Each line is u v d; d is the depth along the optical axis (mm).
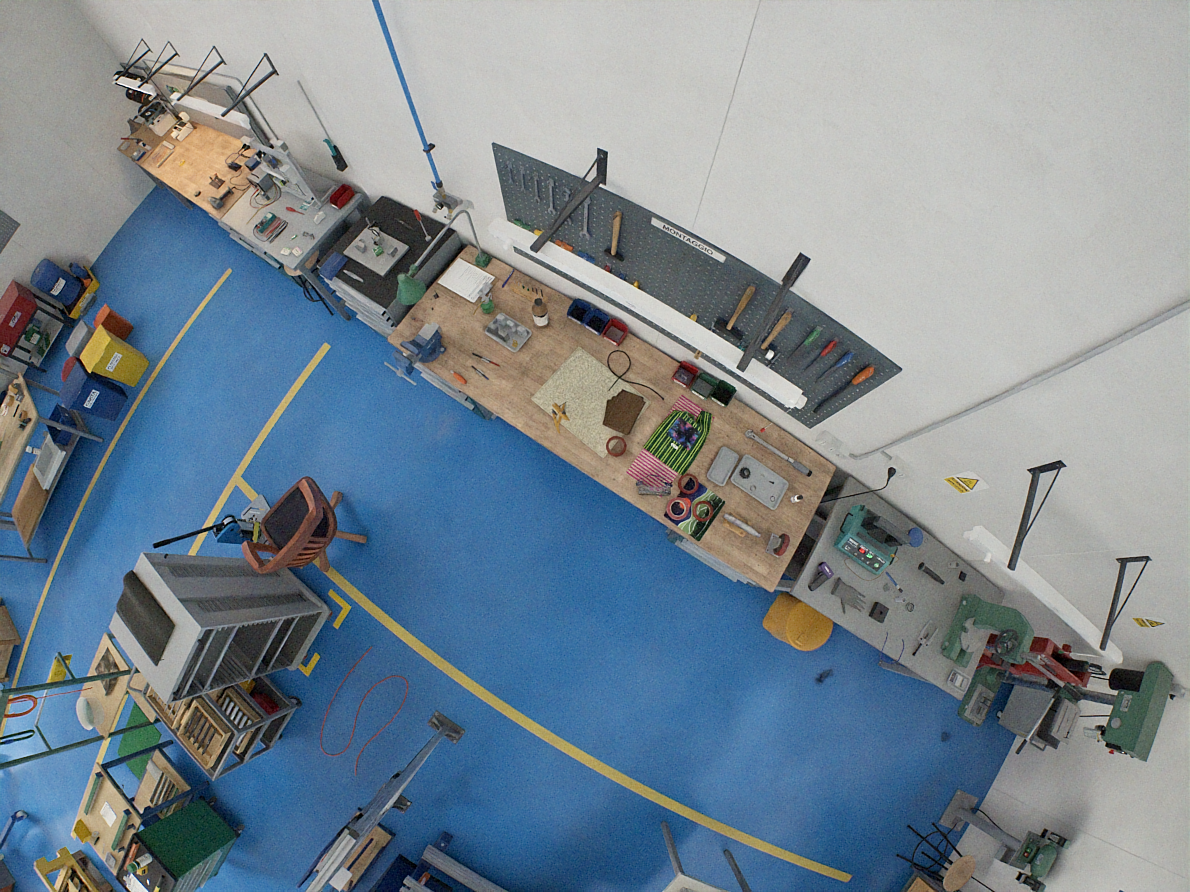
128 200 4058
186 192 3061
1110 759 1679
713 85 1015
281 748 2779
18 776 2366
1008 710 2606
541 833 2667
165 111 3215
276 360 3576
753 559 2295
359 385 3504
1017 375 1107
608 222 1832
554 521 3243
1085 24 341
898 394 1615
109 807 1807
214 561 2317
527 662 3002
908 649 2139
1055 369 961
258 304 3728
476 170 2014
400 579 3140
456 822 2680
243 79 2190
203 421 3447
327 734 2830
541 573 3155
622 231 1835
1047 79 472
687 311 2080
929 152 799
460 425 3416
